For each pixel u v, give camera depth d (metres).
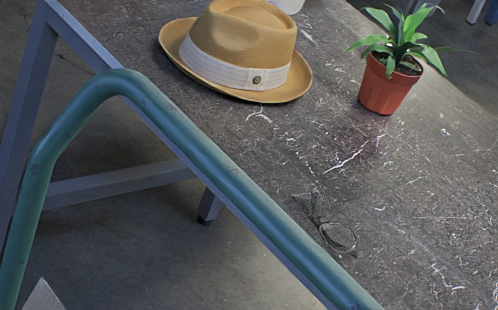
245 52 1.720
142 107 1.158
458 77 3.986
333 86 1.886
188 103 1.662
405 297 1.423
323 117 1.775
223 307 2.412
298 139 1.684
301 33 2.032
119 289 2.343
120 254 2.446
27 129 2.008
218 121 1.647
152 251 2.495
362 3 4.286
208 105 1.678
